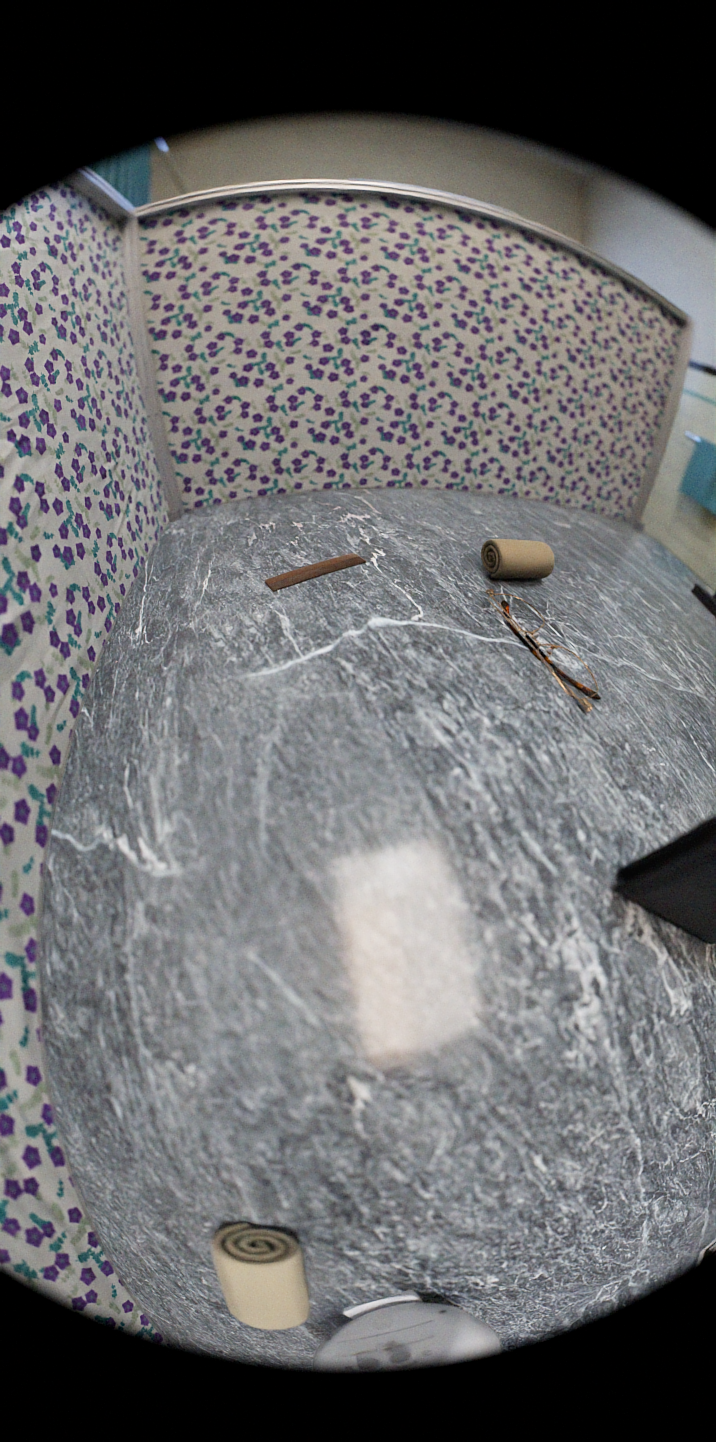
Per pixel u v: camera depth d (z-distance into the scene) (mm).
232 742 230
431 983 149
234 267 165
